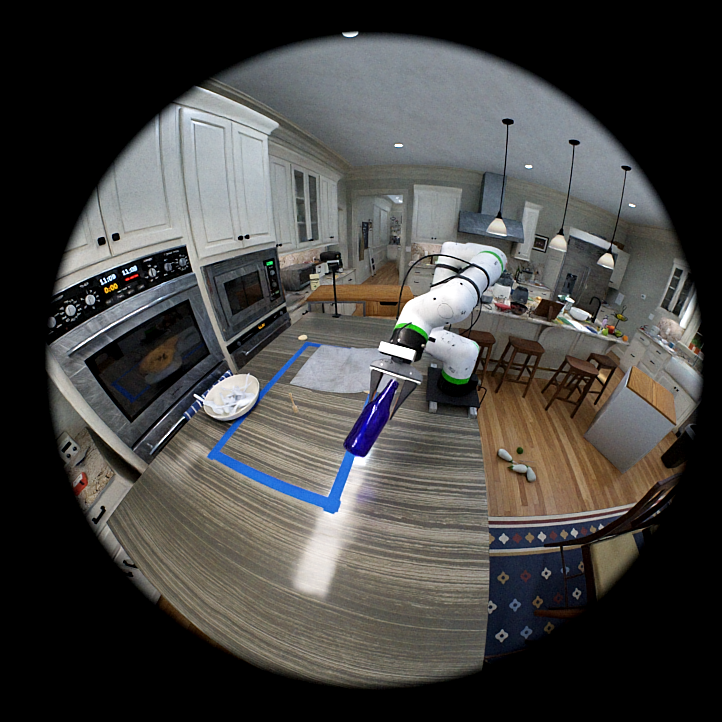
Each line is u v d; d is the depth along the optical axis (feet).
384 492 1.907
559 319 5.990
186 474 1.779
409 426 2.627
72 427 1.491
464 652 0.624
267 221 4.155
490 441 5.532
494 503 3.996
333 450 2.315
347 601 1.048
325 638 0.772
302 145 6.260
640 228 6.294
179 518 1.343
